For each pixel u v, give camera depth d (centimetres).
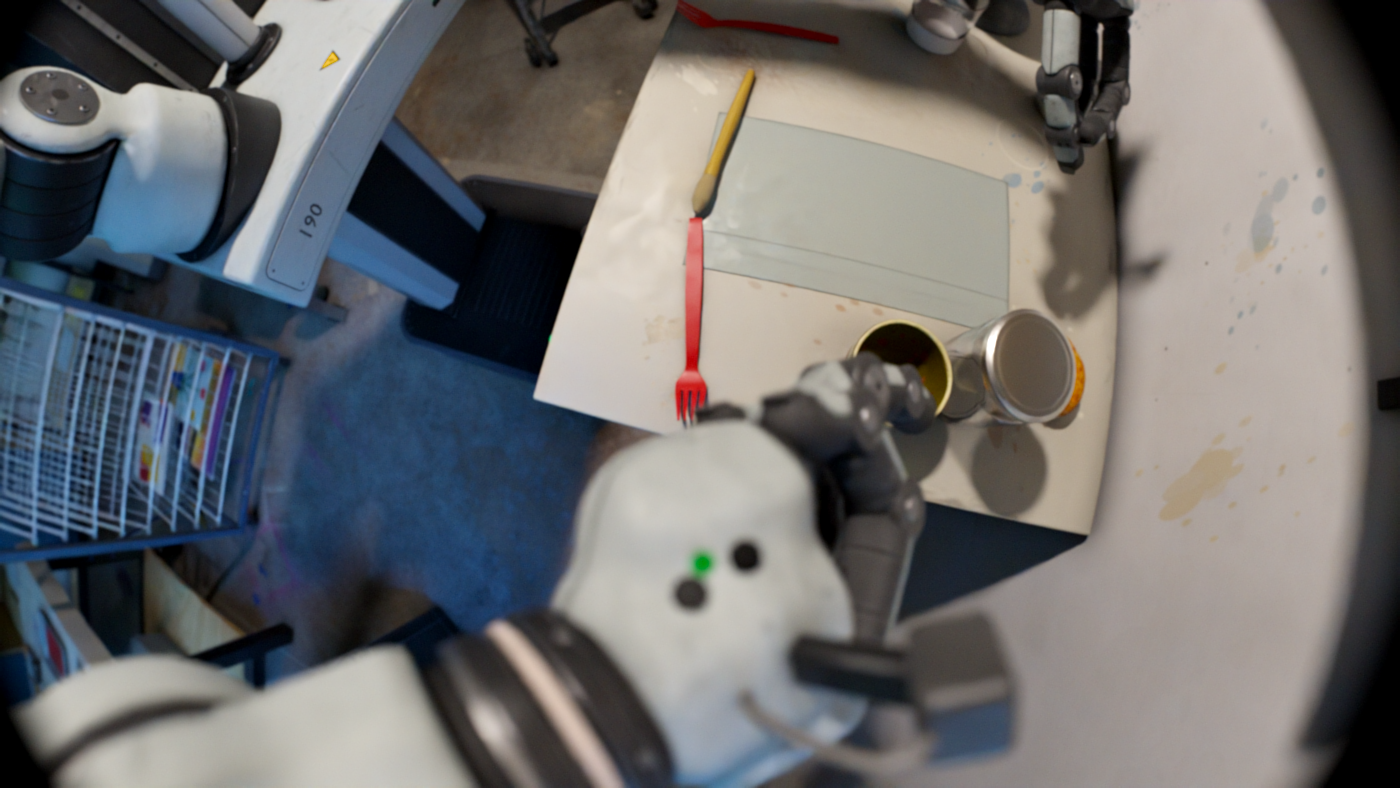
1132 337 40.2
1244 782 12.1
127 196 20.4
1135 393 38.5
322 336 139.8
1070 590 40.5
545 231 110.9
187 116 22.5
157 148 20.4
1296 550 16.0
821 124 47.0
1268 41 17.8
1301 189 17.8
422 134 148.3
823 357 43.6
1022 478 40.9
